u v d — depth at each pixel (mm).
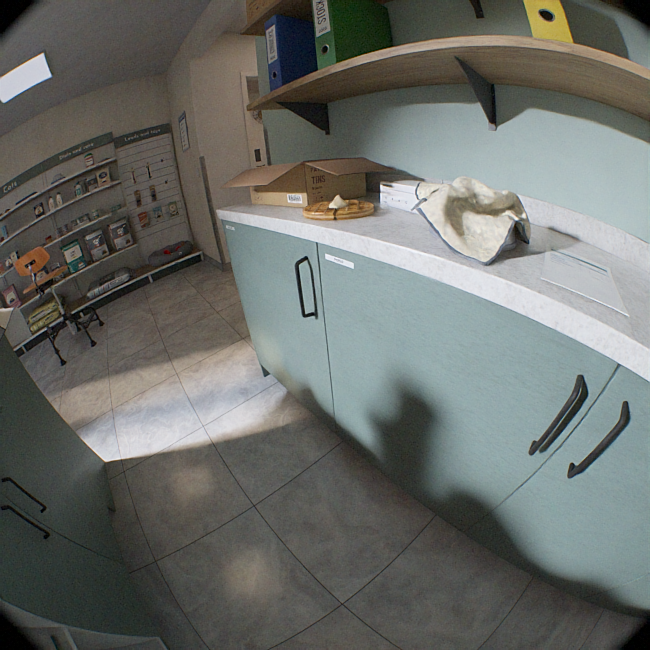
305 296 733
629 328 192
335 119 897
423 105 628
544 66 226
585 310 232
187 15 964
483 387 407
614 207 359
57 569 206
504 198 365
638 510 159
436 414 528
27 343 1839
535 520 383
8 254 1549
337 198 620
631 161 258
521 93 398
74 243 2033
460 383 445
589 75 162
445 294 399
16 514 192
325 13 386
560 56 161
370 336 592
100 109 1713
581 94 260
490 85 442
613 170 316
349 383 755
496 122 503
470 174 649
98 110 1702
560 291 271
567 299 254
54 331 2103
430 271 389
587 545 257
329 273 607
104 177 2041
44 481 407
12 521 170
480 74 391
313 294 697
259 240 802
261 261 853
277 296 871
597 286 274
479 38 235
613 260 371
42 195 1669
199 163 2171
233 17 980
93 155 1952
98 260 2327
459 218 377
